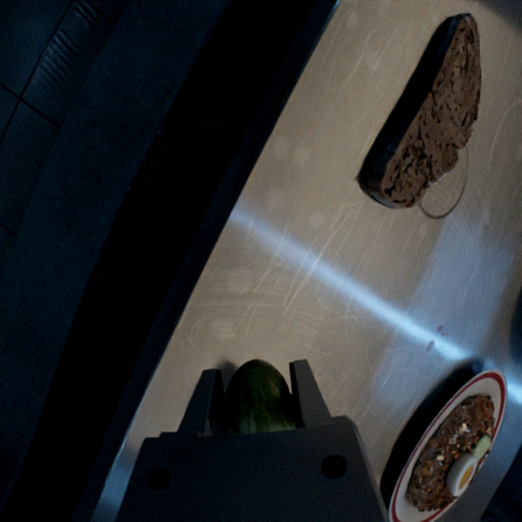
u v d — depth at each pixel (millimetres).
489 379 416
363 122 280
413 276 334
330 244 284
